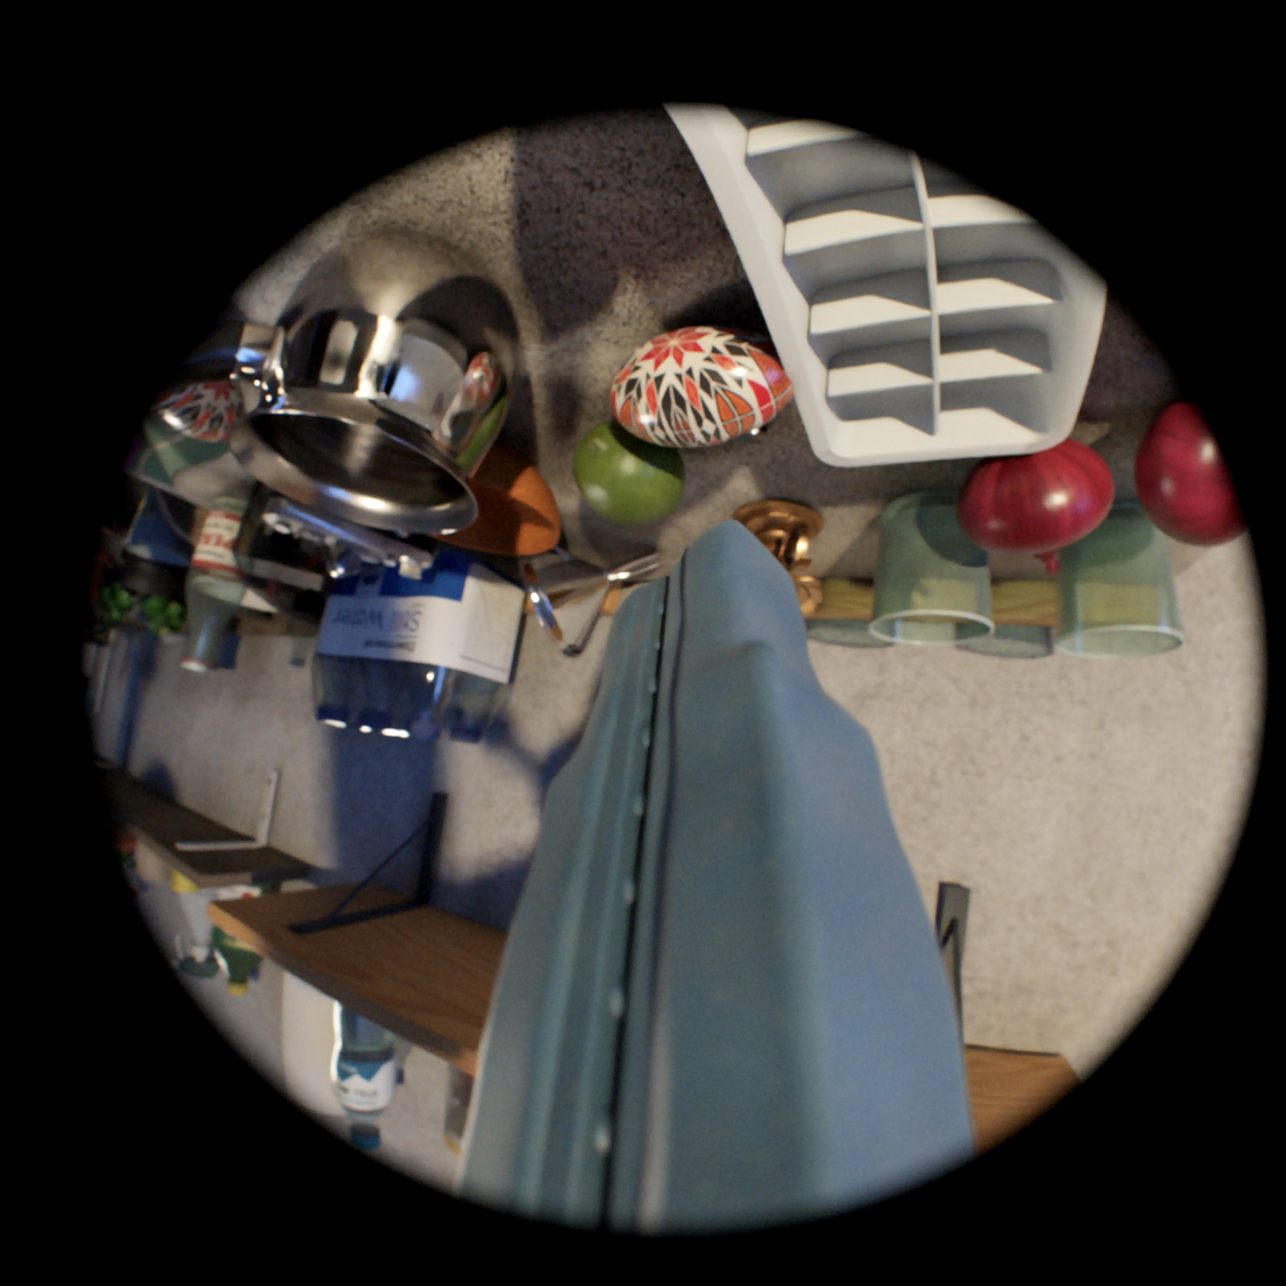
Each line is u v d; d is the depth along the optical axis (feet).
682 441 0.757
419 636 1.558
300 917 1.653
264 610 2.619
